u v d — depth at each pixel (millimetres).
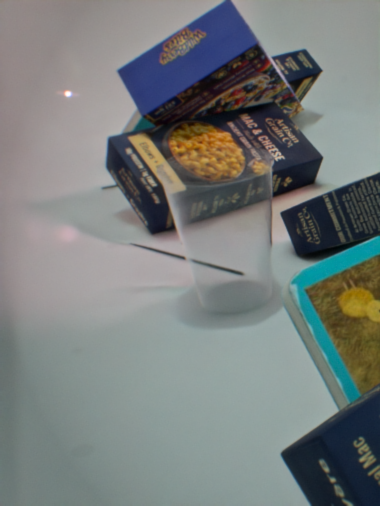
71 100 1046
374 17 1063
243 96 788
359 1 1089
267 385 467
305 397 453
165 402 453
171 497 376
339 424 245
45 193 820
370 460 244
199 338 524
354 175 846
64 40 1052
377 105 1055
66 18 1053
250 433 423
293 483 383
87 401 454
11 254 638
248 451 408
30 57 1013
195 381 474
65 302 578
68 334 531
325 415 435
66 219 750
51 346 512
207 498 375
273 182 771
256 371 482
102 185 853
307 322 304
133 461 403
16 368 476
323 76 1153
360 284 324
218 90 748
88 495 376
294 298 306
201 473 393
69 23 1056
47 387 464
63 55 1050
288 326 535
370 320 319
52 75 1035
